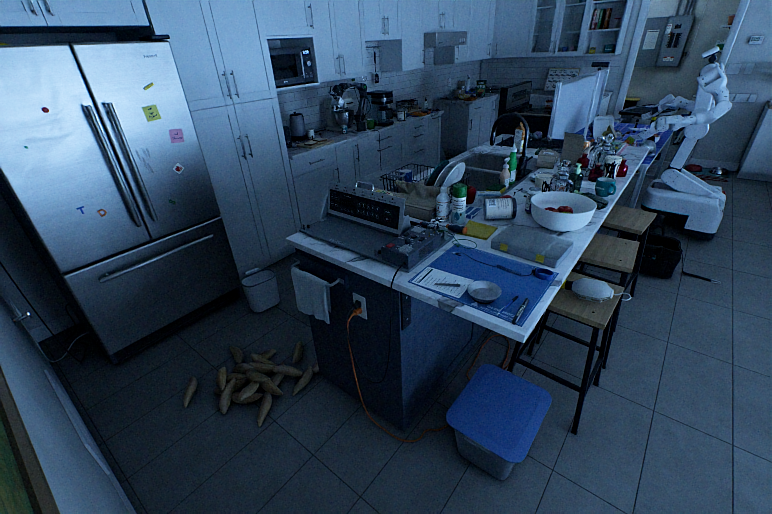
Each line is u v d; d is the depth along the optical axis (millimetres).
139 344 2375
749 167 4417
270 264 3309
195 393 2098
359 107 3591
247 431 1870
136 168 1964
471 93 5803
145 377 2223
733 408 1841
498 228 1677
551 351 2234
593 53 5031
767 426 1749
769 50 4192
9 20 1660
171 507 1574
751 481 1543
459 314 1201
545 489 1560
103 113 1839
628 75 5069
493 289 1242
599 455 1671
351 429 1850
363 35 3641
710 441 1700
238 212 2838
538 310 1163
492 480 1601
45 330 2571
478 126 5571
